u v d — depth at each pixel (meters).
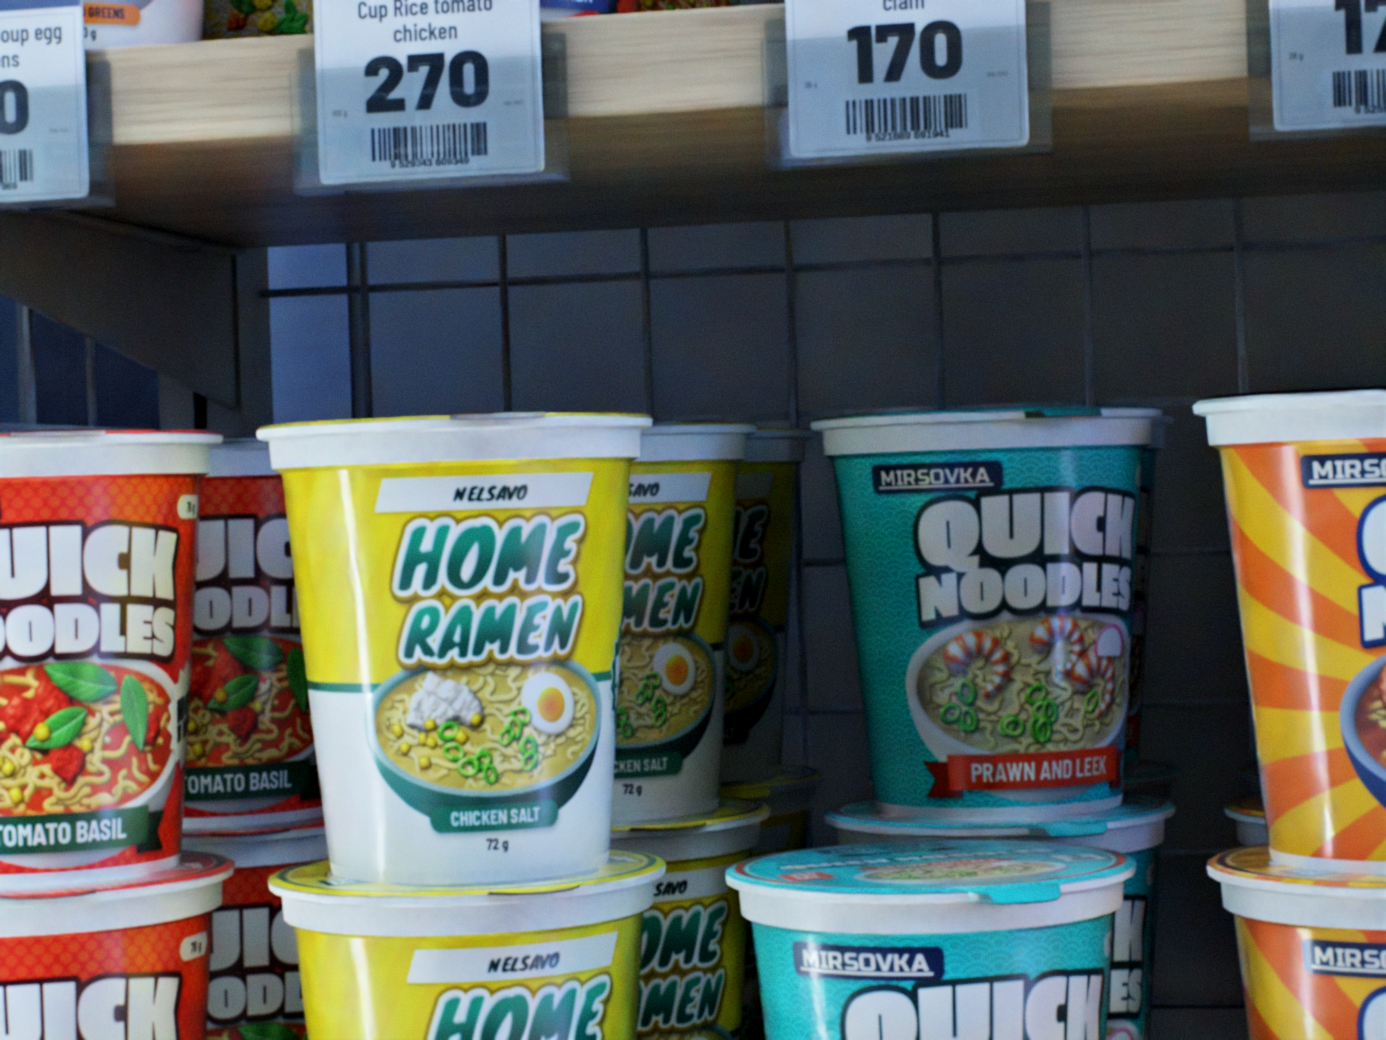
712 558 0.856
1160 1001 1.031
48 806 0.741
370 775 0.723
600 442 0.725
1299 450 0.678
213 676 0.861
